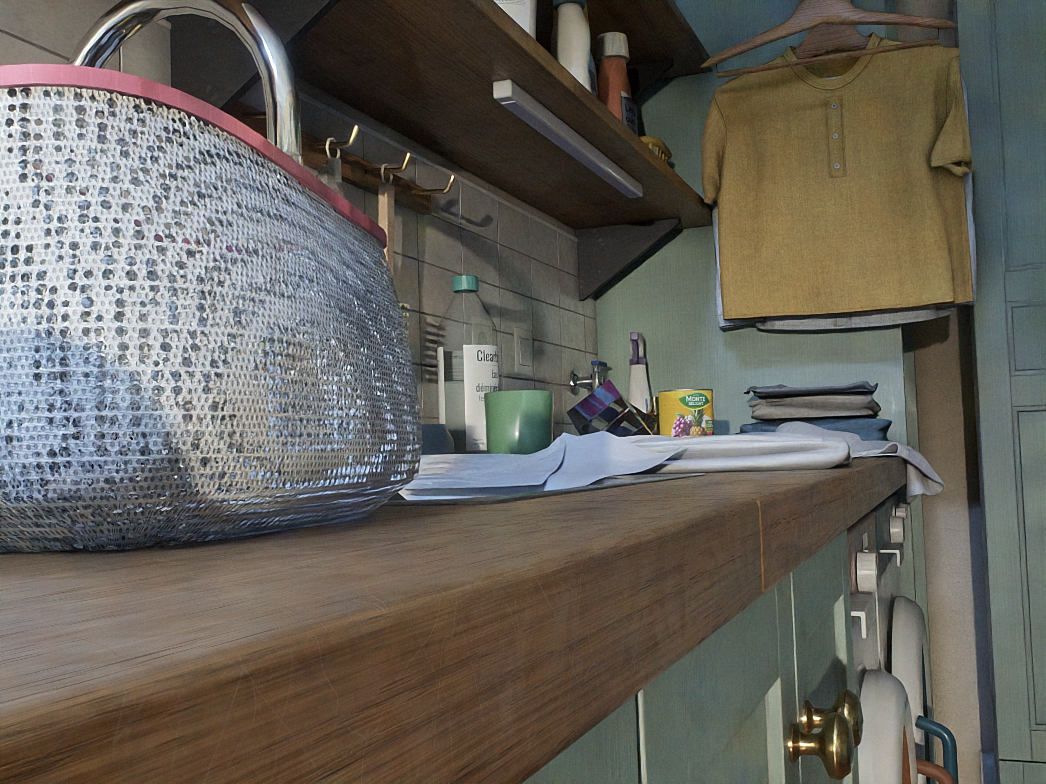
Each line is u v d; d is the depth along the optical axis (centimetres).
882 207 197.6
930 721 158.9
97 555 25.1
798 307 202.2
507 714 18.5
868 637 137.1
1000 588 224.6
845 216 199.3
